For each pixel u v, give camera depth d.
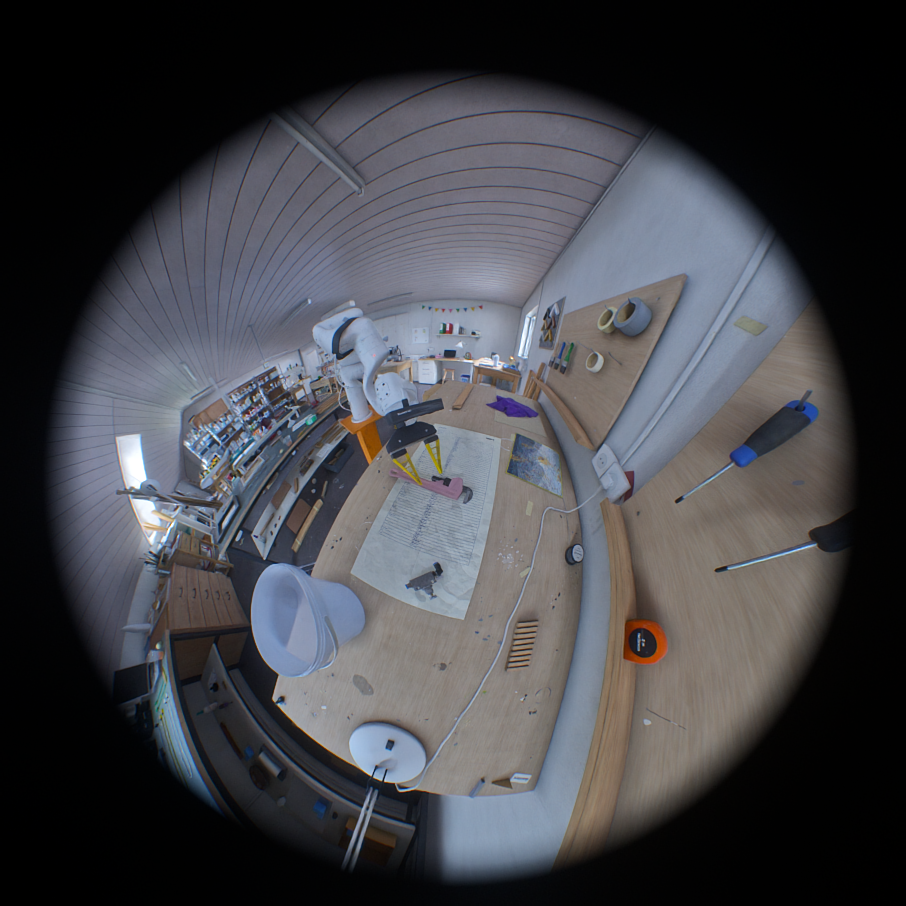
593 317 0.194
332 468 1.514
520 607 0.252
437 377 3.447
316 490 1.382
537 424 0.770
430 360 2.872
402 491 0.447
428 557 0.336
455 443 0.594
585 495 0.415
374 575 0.288
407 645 0.182
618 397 0.220
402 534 0.366
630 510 0.178
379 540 0.348
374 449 0.840
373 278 0.626
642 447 0.166
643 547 0.111
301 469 1.022
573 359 0.443
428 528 0.383
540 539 0.370
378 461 0.518
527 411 0.857
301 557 0.864
